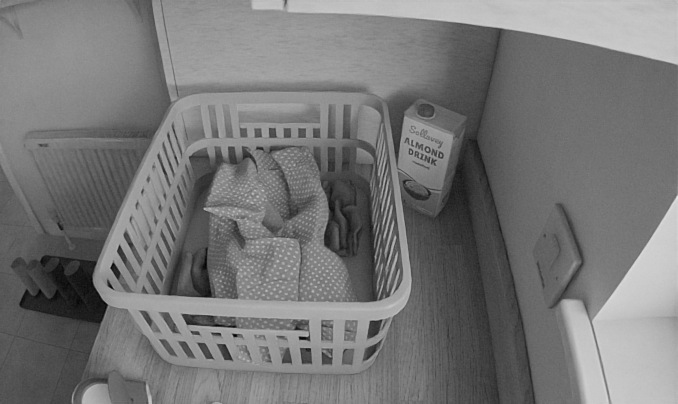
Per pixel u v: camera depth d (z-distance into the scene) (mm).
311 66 780
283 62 778
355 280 716
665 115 280
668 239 299
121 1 1163
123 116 1467
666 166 281
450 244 774
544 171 533
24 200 1793
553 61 498
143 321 501
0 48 1259
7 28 1206
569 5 211
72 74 1345
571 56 446
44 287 1623
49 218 1893
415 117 709
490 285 671
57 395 1395
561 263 443
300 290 611
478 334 648
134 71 1338
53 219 1743
